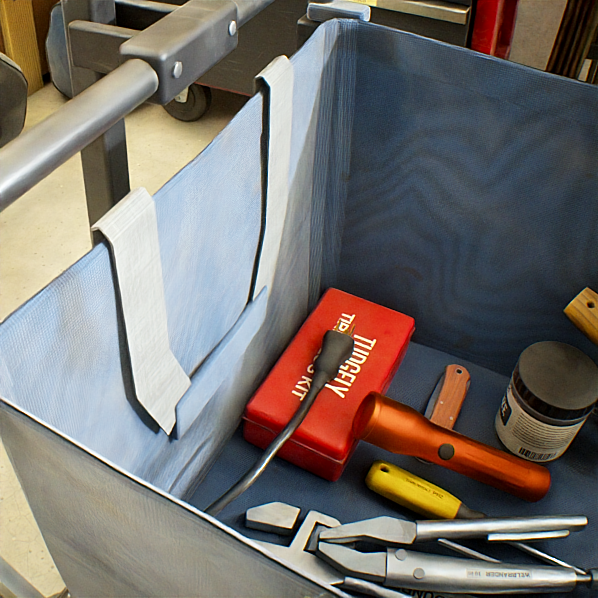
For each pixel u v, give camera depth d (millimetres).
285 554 463
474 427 543
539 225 509
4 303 1100
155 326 398
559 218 495
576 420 458
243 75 1241
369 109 562
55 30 1526
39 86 1717
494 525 433
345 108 572
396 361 572
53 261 1175
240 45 1213
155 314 394
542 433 476
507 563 413
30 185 293
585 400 454
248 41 1198
